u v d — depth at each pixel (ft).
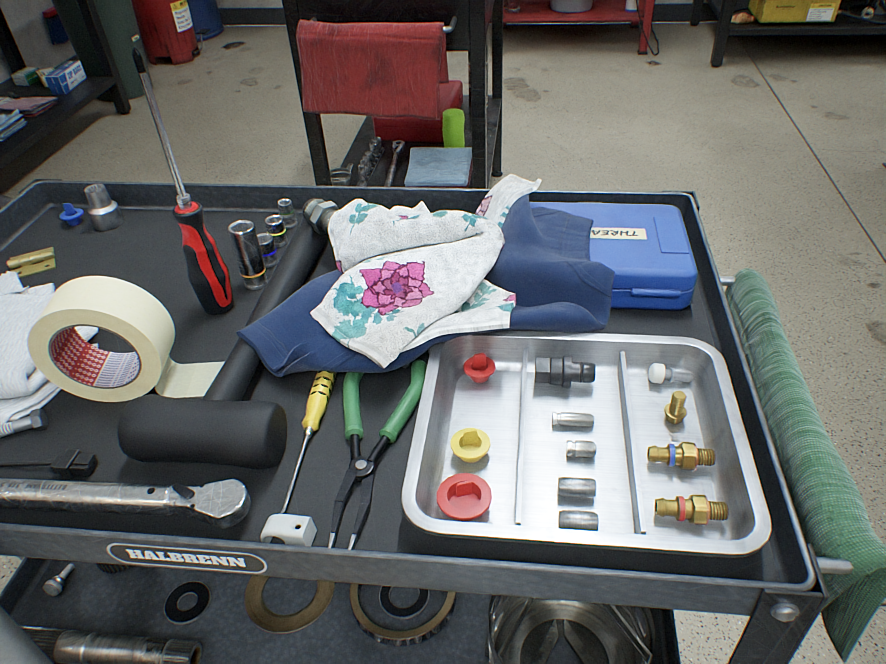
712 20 12.922
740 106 9.850
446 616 2.406
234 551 1.315
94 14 9.578
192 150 9.396
